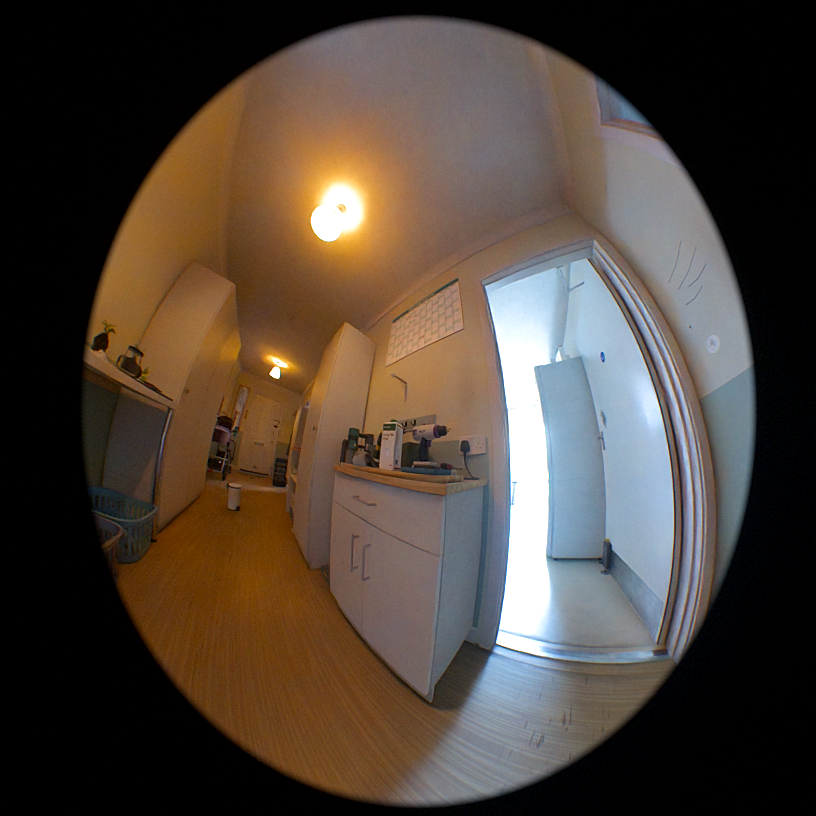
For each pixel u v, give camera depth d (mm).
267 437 3703
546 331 1836
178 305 416
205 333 652
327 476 1153
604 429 877
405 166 626
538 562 1053
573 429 1202
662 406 282
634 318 393
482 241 1072
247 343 2257
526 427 4297
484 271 1024
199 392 767
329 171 584
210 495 1099
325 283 1506
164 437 356
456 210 888
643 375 384
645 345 390
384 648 342
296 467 1921
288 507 1785
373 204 863
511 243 906
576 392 1239
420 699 216
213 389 1052
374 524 535
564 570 817
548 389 1451
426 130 413
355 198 803
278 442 3958
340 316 1985
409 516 450
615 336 568
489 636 430
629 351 466
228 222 570
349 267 1370
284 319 1907
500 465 675
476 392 862
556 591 641
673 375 213
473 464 774
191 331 547
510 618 560
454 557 413
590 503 933
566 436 1236
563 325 1654
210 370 893
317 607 566
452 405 944
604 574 555
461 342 1012
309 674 217
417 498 449
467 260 1180
